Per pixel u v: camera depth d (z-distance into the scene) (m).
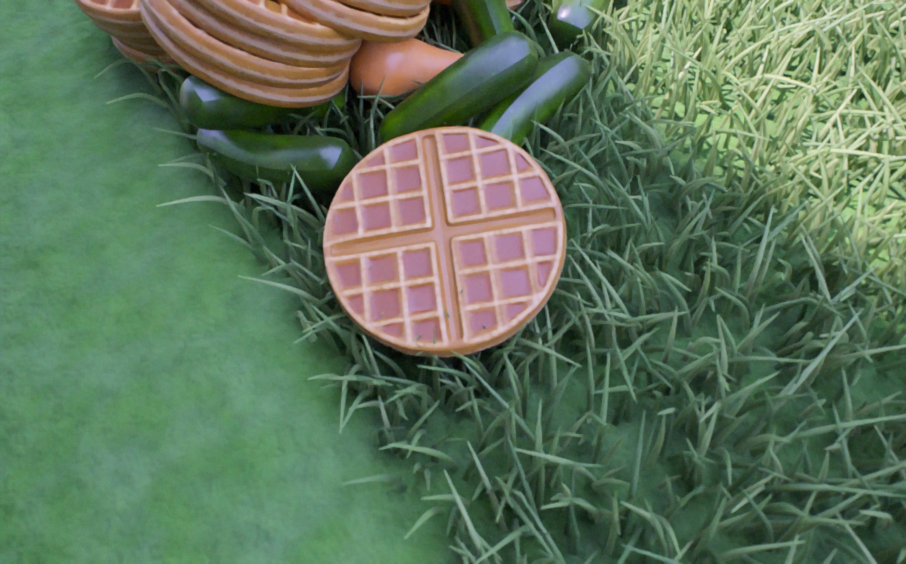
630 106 0.565
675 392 0.485
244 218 0.576
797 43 0.633
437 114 0.548
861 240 0.501
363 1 0.496
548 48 0.662
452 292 0.470
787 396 0.430
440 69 0.601
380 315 0.469
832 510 0.394
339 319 0.496
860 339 0.482
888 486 0.393
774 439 0.421
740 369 0.480
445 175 0.496
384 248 0.485
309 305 0.510
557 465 0.425
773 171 0.547
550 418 0.441
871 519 0.421
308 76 0.528
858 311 0.481
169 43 0.506
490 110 0.564
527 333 0.498
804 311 0.496
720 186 0.547
